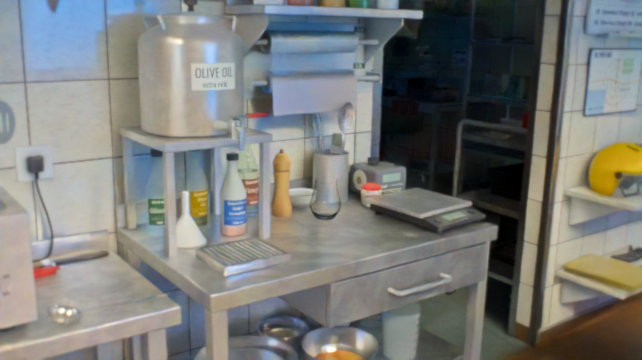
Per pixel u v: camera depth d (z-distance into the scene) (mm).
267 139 1609
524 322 3088
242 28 1800
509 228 4866
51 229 1618
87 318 1318
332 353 1875
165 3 1711
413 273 1658
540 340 3079
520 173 3730
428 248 1670
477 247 1788
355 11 1806
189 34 1490
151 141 1512
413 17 1934
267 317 2110
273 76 1831
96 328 1284
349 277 1531
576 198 2956
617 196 2823
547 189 2897
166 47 1486
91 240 1691
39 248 1618
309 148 2075
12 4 1500
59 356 1731
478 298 1857
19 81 1542
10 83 1533
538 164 2921
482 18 4936
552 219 2936
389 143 5822
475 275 1807
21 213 1204
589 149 3003
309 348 1845
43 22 1547
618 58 2973
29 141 1583
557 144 2845
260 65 1896
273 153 2000
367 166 2088
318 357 1850
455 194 3530
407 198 1906
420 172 5128
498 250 3700
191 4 1568
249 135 1586
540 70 2854
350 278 1541
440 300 3565
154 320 1355
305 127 2051
